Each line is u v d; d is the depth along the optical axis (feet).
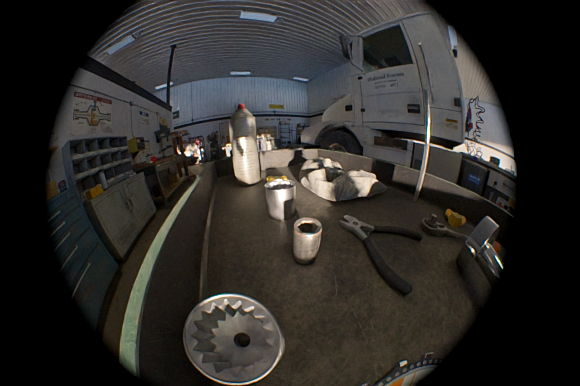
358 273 0.275
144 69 6.187
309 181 0.778
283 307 0.220
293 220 0.555
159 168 5.318
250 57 13.813
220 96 20.275
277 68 18.519
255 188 0.940
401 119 3.143
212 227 0.519
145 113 5.151
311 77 22.396
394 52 2.610
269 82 22.774
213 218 0.587
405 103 2.702
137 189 3.621
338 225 0.492
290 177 1.142
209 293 0.240
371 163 0.972
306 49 12.131
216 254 0.377
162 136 7.228
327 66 16.607
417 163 2.734
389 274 0.219
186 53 8.148
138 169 4.286
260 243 0.434
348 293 0.228
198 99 18.642
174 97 16.122
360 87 4.287
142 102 4.440
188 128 20.009
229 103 21.593
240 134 0.842
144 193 4.162
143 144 4.750
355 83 4.413
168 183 8.572
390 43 2.119
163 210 5.673
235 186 1.008
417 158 2.701
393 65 3.596
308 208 0.640
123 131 3.243
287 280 0.293
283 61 15.978
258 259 0.366
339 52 11.589
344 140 5.953
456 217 0.231
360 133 4.760
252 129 0.878
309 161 0.933
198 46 7.844
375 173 0.953
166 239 0.187
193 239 0.332
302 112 28.358
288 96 25.607
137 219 3.296
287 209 0.542
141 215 3.637
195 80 16.429
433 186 0.469
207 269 0.314
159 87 12.253
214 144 21.156
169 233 0.206
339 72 16.420
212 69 14.788
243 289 0.266
